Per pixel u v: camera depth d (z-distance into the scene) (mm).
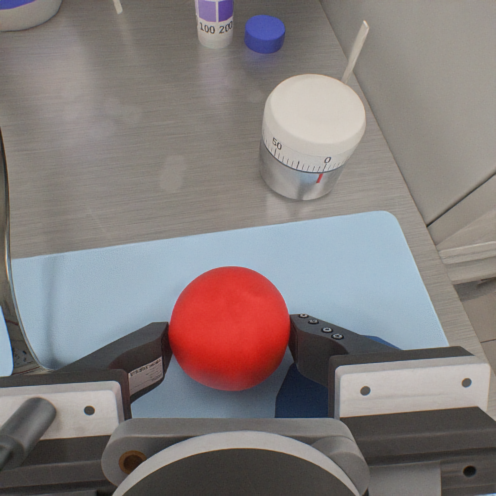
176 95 260
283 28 283
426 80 258
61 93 255
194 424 66
